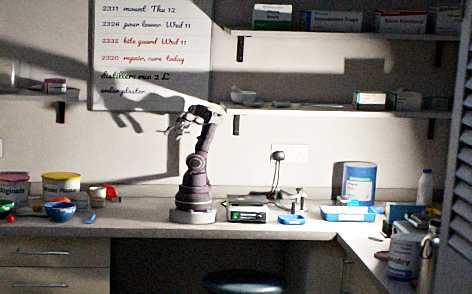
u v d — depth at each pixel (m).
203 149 4.194
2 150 4.627
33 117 4.596
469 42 2.335
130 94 4.579
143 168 4.678
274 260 4.818
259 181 4.719
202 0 4.491
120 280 4.807
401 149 4.712
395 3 4.545
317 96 4.633
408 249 3.473
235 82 4.599
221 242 4.784
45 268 4.192
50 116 4.599
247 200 4.304
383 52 4.597
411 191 4.753
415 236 3.526
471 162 2.308
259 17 4.317
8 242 4.158
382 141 4.699
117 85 4.567
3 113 4.585
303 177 4.724
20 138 4.617
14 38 4.505
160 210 4.445
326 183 4.736
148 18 4.500
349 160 4.714
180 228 4.144
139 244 4.767
